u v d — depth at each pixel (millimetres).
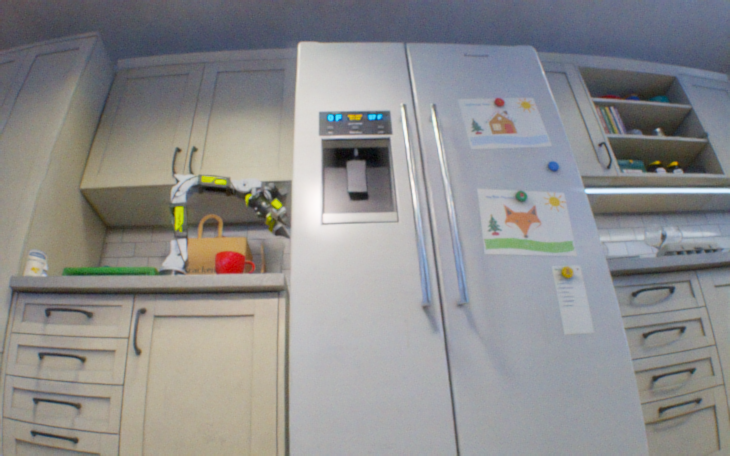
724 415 1308
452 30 2766
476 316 1269
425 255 1288
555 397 1167
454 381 1184
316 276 1306
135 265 2135
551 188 1484
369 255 1344
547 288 1316
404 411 1142
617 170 2108
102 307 1428
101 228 2156
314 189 1442
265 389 1333
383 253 1349
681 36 2759
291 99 2217
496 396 1166
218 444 1256
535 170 1515
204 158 2043
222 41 2728
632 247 2299
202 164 2027
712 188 2203
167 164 2021
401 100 1634
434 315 1266
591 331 1257
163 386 1324
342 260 1333
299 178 1459
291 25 2674
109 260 2140
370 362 1198
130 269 1761
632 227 2359
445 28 2752
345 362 1195
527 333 1250
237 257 1534
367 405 1145
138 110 2168
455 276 1324
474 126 1591
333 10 2605
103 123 2114
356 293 1287
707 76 2520
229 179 1833
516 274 1334
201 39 2698
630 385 1183
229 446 1255
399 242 1368
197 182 1803
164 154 2046
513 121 1612
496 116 1619
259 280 1453
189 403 1306
